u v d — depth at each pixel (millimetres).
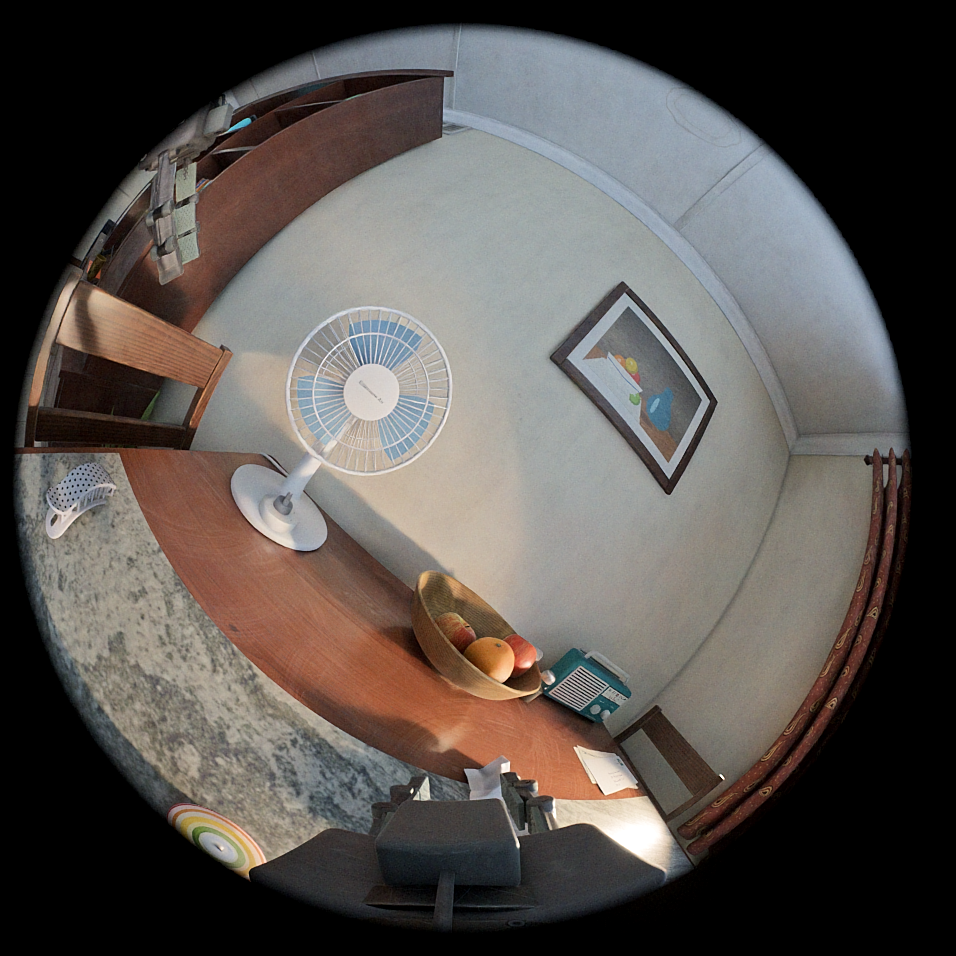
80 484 64
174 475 244
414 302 599
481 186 584
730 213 295
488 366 617
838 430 359
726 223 348
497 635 540
